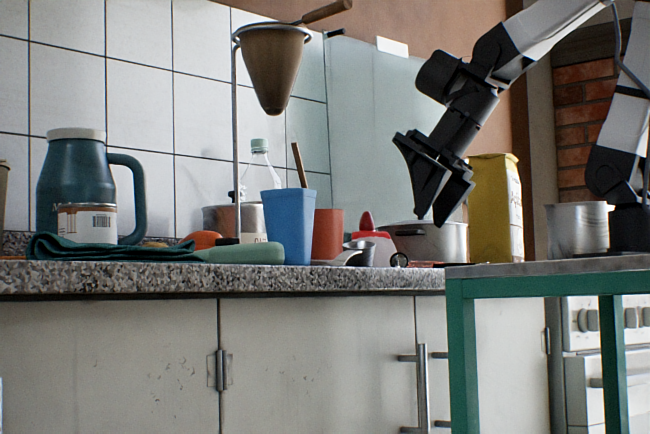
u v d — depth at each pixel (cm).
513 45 144.4
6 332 94.7
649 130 133.3
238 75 202.2
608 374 157.2
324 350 129.3
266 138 206.9
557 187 304.5
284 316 124.1
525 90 294.2
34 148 164.5
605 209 209.7
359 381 134.2
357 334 134.7
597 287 118.0
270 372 121.4
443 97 151.9
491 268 128.7
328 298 130.7
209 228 176.1
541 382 171.5
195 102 192.7
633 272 114.8
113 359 103.9
